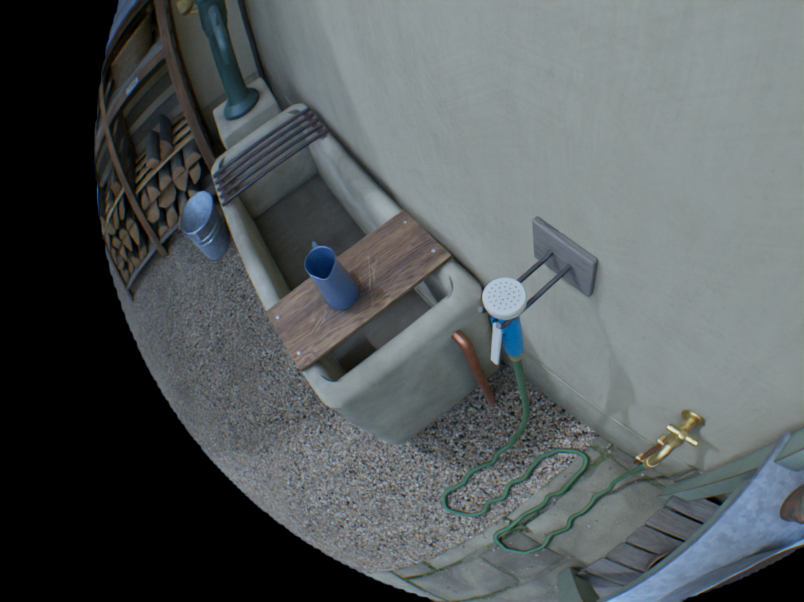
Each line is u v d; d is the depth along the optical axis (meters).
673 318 0.597
